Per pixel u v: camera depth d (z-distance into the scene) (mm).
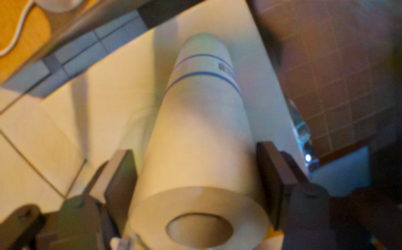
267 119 362
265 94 339
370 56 1061
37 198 287
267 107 351
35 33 244
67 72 444
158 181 88
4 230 57
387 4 912
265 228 99
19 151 289
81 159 401
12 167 268
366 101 1200
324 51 1061
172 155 98
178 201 89
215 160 94
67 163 367
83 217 65
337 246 69
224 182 85
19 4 223
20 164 281
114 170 92
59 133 374
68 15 235
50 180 322
